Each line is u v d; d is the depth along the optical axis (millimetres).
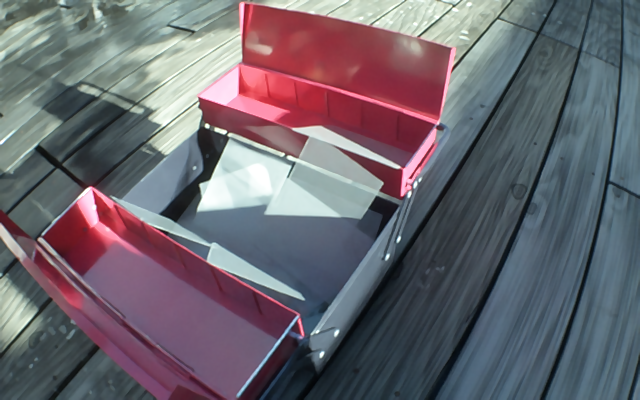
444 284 654
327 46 636
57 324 607
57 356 570
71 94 1051
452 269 670
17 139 939
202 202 767
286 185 690
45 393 527
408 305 633
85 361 577
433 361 574
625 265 654
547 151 934
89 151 882
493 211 744
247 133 663
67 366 561
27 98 1071
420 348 588
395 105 621
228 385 426
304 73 676
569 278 647
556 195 765
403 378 560
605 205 748
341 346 625
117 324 396
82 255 541
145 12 1381
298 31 650
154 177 656
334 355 613
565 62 1095
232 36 1186
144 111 965
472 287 648
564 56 1119
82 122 958
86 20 1411
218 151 733
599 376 531
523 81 1016
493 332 597
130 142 893
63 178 830
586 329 585
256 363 442
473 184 786
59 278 403
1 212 426
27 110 1026
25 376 541
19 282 657
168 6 1394
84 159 866
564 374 542
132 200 631
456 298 637
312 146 602
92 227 573
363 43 606
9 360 555
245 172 730
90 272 523
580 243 691
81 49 1239
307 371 571
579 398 514
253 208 752
